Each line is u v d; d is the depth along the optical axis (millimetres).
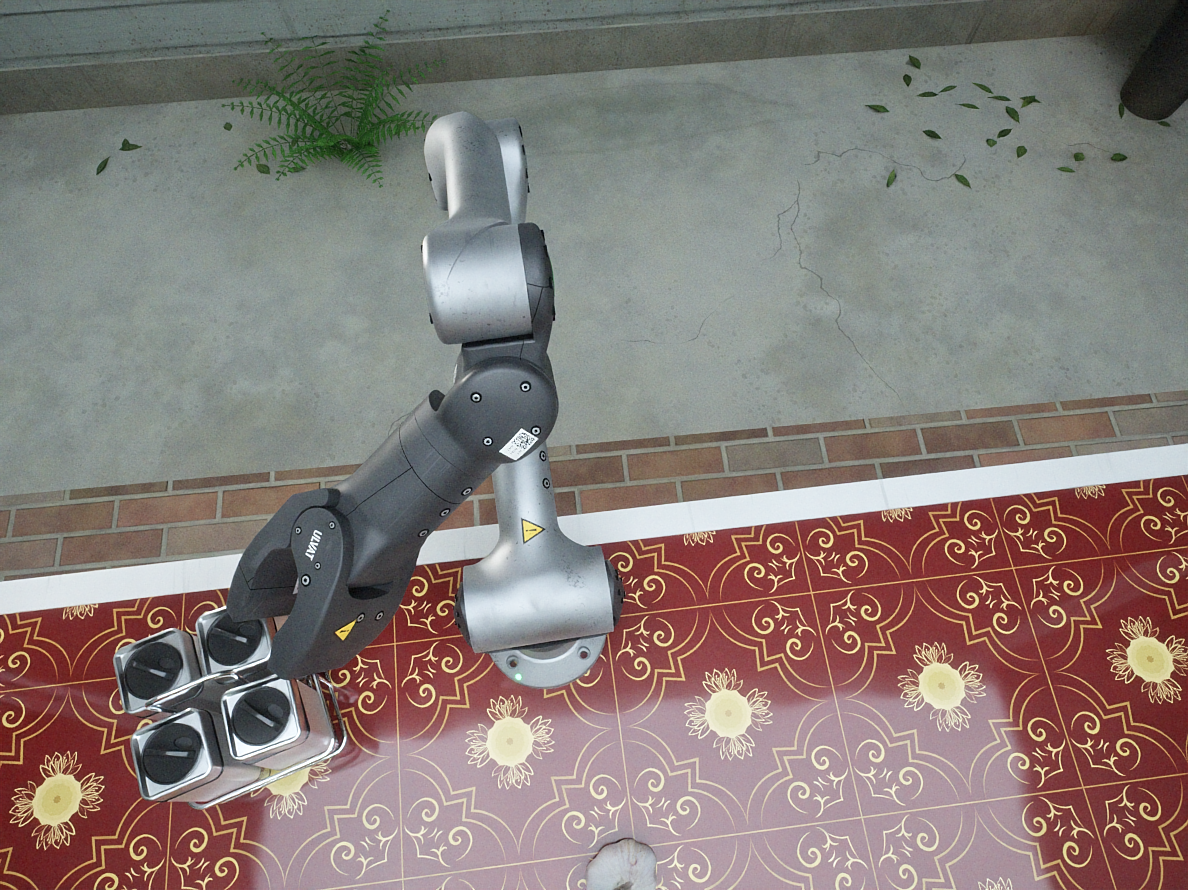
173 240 1963
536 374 515
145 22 1916
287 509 565
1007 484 802
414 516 551
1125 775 701
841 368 1834
